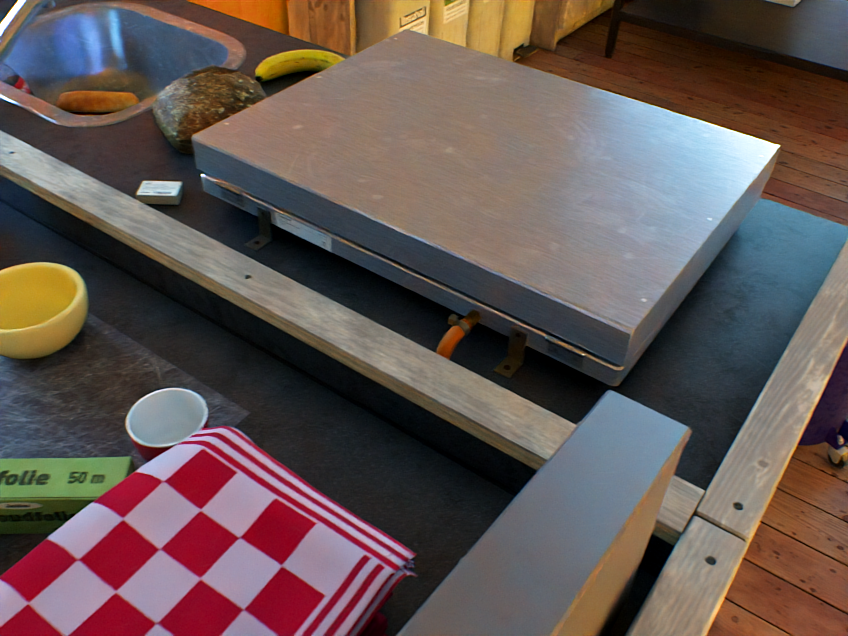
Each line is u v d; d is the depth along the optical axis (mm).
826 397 1857
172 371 859
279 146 1014
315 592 557
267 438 795
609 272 840
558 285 821
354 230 935
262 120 1063
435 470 773
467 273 863
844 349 1756
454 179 968
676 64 3776
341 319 826
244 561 574
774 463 703
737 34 3477
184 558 574
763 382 877
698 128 1086
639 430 521
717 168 1008
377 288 977
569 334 822
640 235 893
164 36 1585
